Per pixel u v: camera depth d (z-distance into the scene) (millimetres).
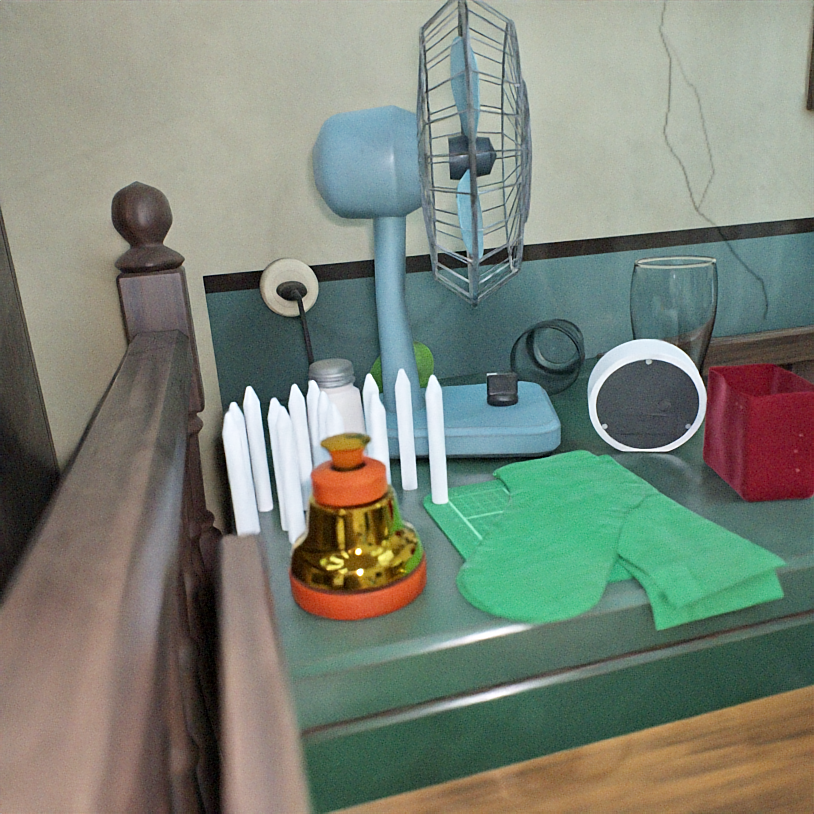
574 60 925
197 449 873
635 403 655
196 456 872
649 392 648
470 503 588
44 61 782
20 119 791
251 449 591
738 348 1068
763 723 422
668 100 971
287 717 209
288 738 200
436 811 379
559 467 623
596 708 464
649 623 456
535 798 382
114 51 796
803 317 1120
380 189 639
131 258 780
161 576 295
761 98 1004
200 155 845
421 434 673
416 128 635
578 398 845
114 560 289
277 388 942
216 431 937
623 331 1047
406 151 628
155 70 811
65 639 239
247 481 532
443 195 929
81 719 201
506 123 925
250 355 922
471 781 396
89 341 870
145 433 445
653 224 1014
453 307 973
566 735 464
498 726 448
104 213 836
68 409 884
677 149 993
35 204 816
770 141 1025
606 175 978
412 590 458
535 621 431
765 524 524
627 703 469
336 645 422
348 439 450
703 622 467
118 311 869
